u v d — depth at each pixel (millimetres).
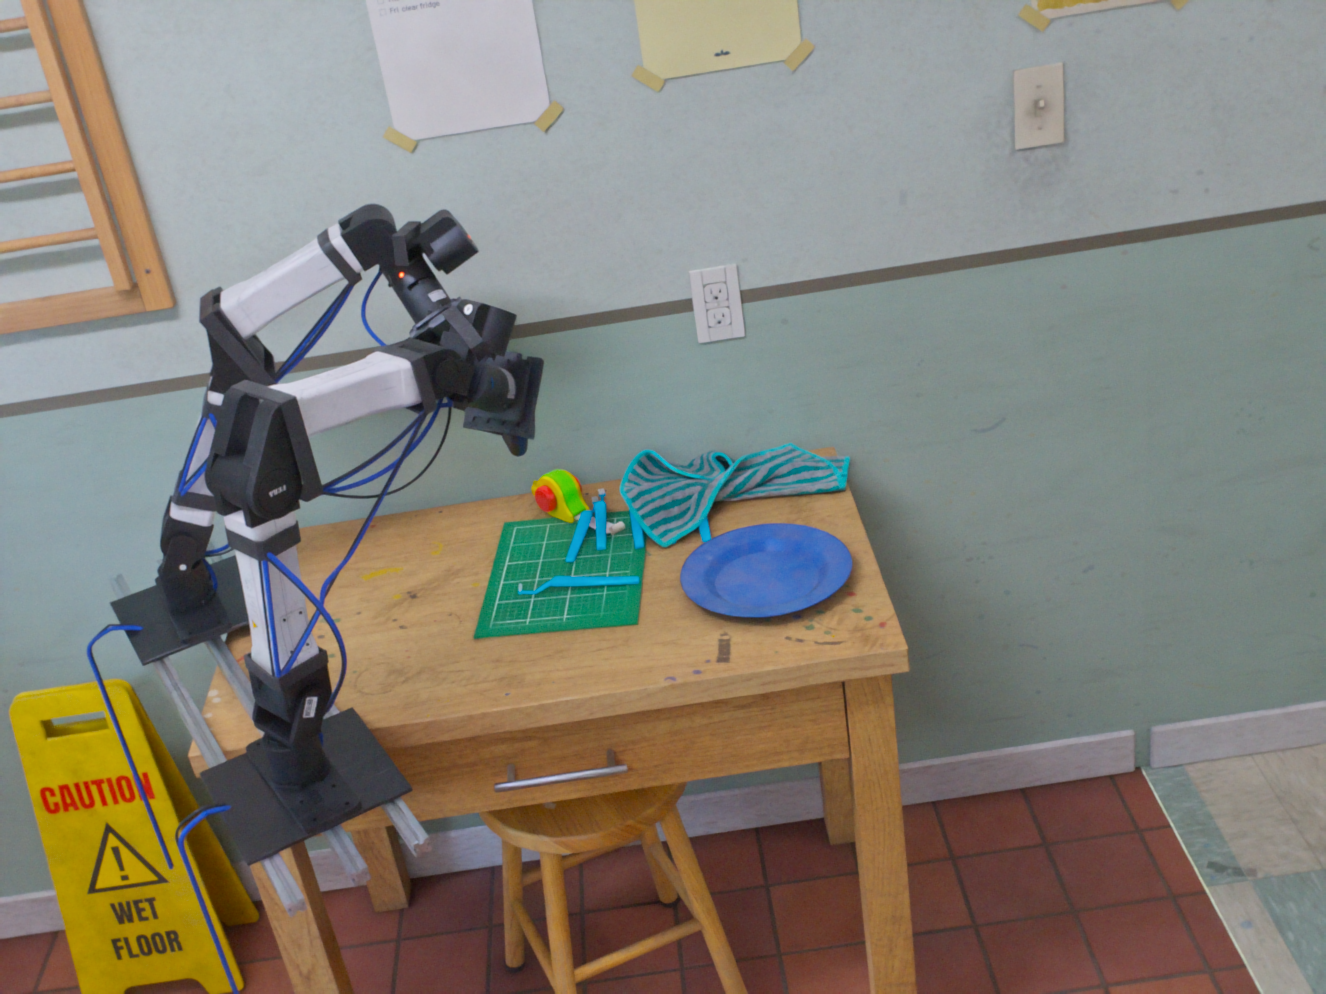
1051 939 2438
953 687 2648
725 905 2603
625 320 2291
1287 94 2183
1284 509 2514
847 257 2263
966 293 2301
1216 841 2571
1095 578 2558
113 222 2146
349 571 2263
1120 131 2196
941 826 2697
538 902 2672
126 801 2444
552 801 2019
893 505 2469
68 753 2409
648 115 2147
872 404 2381
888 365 2351
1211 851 2553
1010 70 2145
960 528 2497
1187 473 2471
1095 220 2258
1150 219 2262
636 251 2241
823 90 2144
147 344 2267
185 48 2068
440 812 2016
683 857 2252
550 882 2182
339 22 2064
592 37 2092
